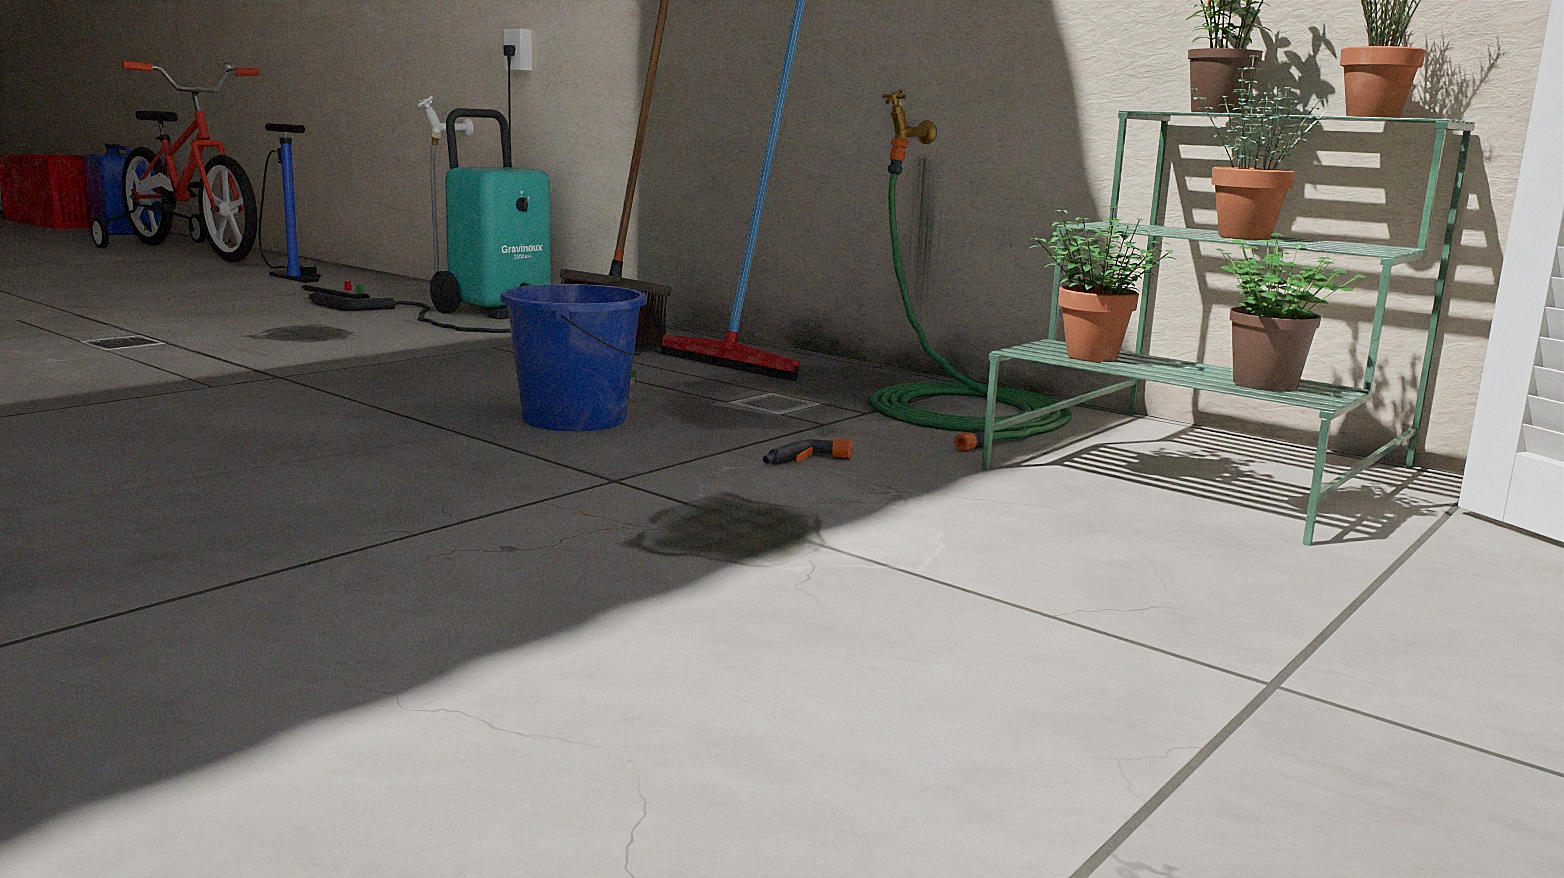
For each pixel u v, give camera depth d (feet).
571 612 5.043
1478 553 6.226
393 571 5.409
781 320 11.104
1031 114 9.190
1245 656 4.874
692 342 10.323
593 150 12.315
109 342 10.216
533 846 3.429
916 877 3.357
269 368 9.399
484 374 9.487
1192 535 6.329
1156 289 8.795
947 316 9.964
